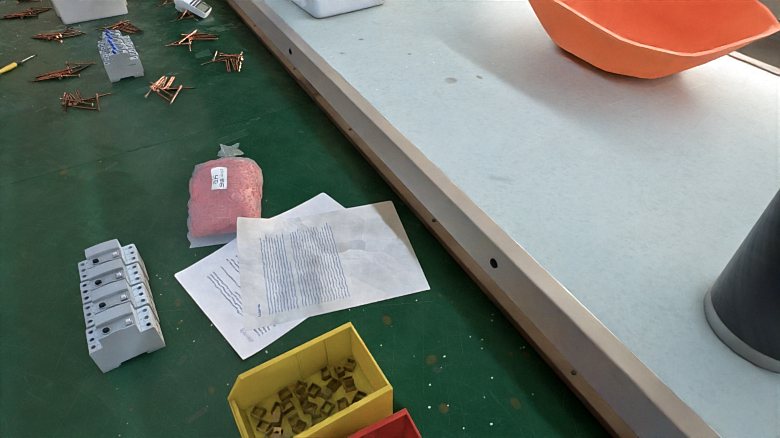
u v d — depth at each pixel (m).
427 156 0.423
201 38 1.426
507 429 0.590
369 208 0.884
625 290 0.314
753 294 0.259
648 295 0.311
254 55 1.354
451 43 0.594
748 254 0.262
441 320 0.706
